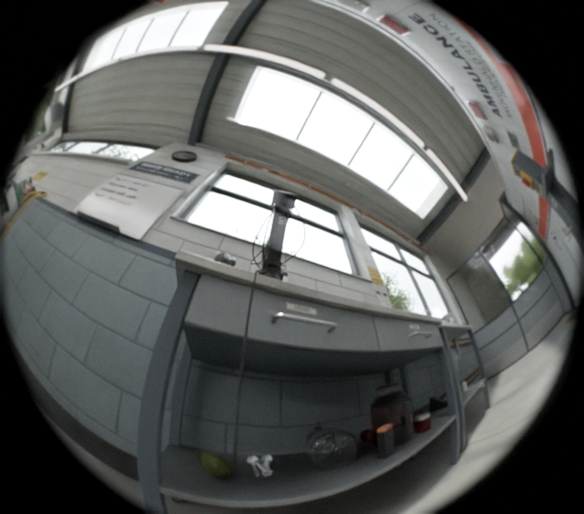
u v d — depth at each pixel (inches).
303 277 47.60
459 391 18.03
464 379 42.27
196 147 81.44
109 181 37.62
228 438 16.84
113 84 35.57
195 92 62.93
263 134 86.87
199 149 80.49
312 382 29.19
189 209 52.32
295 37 42.53
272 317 15.74
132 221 34.16
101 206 31.03
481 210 106.64
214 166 71.69
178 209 45.25
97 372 12.69
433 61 16.77
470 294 141.59
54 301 12.31
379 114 70.20
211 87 58.09
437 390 35.89
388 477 11.84
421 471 8.74
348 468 9.46
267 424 20.82
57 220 19.38
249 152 93.68
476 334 70.12
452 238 134.50
